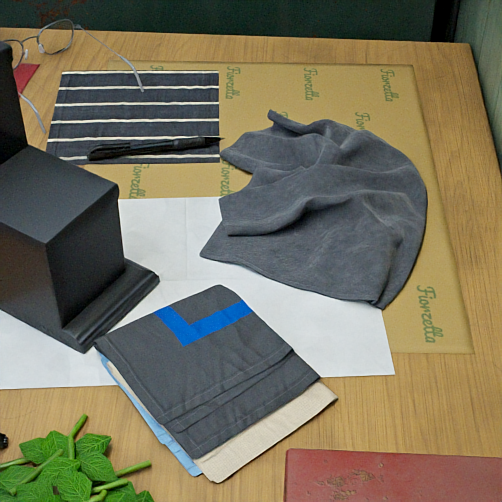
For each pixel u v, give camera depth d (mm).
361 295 840
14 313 823
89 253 786
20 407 759
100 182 782
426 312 841
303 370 773
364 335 819
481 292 861
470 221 934
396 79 1121
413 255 881
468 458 624
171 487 706
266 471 717
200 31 1267
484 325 831
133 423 749
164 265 881
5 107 776
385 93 1098
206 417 741
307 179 926
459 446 736
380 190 949
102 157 993
